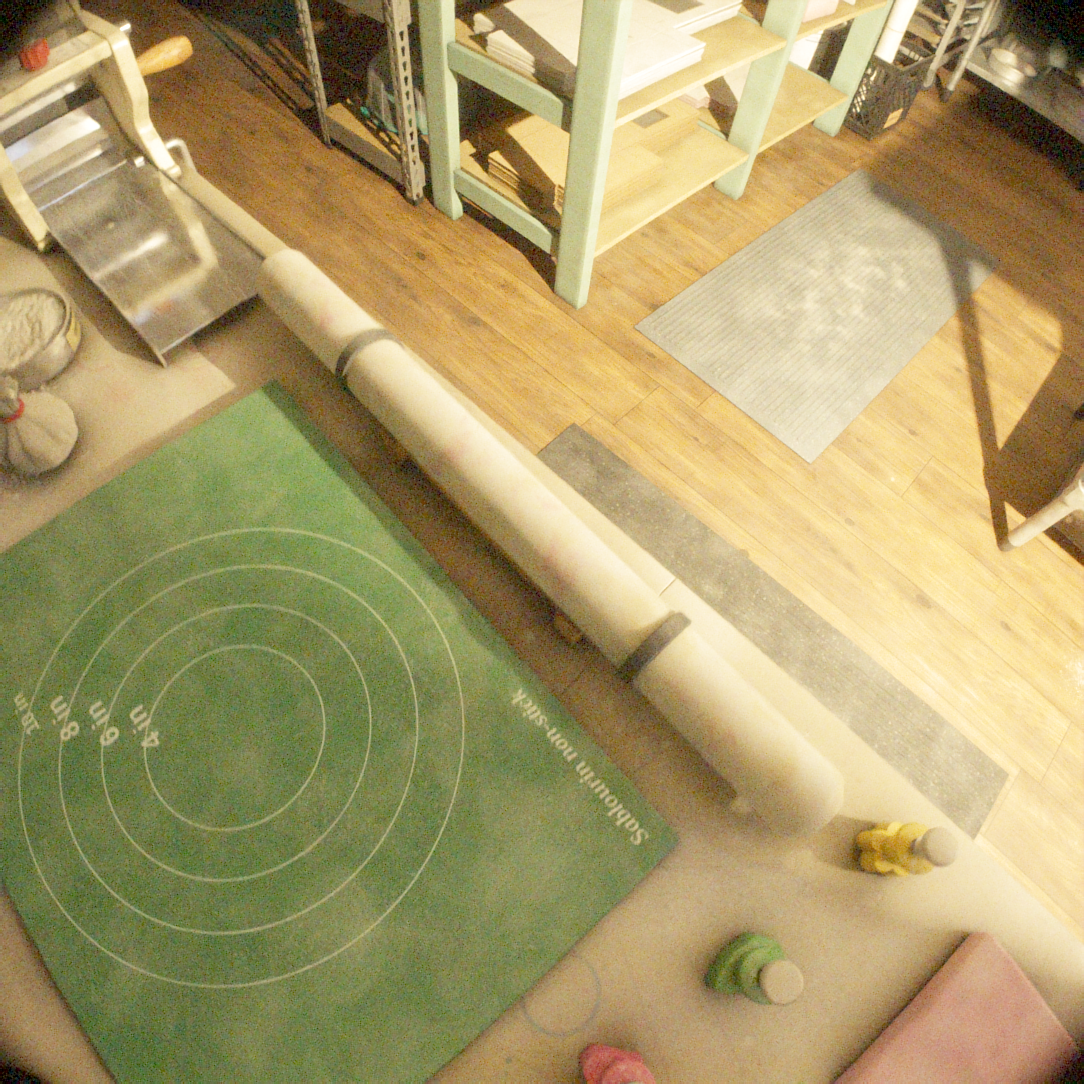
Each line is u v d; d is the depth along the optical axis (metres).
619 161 1.635
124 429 0.435
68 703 0.344
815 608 1.364
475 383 1.574
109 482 0.405
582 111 1.248
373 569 0.389
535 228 1.612
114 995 0.283
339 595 0.381
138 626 0.365
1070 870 1.145
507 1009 0.303
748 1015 0.305
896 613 1.368
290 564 0.387
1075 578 1.431
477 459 0.368
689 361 1.635
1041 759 1.242
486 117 1.875
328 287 0.424
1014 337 1.770
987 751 1.246
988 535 1.468
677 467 1.499
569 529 0.353
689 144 1.800
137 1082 0.267
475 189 1.676
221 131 1.997
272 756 0.339
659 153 1.769
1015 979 0.298
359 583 0.384
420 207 1.848
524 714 0.356
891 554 1.430
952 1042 0.285
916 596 1.388
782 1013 0.306
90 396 0.446
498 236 1.807
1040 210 2.085
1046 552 1.457
